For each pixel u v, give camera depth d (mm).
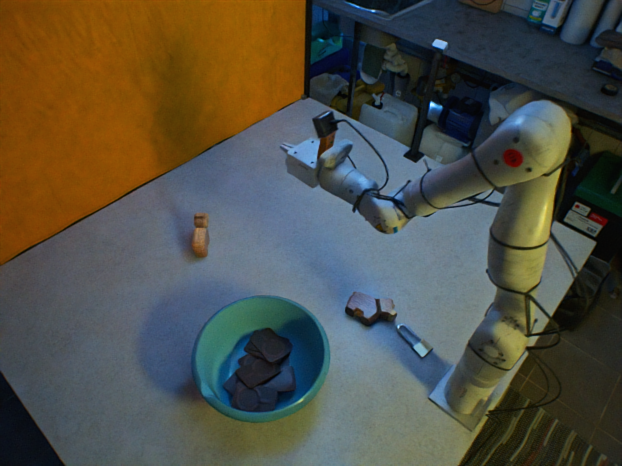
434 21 2197
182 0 1364
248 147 1784
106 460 992
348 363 1168
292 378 1101
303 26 1816
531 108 633
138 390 1103
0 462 1644
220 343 1140
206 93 1626
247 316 1162
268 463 999
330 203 1577
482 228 1515
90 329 1213
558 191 2642
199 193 1594
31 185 1301
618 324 2129
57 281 1318
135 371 1136
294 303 1128
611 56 1829
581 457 1705
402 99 2838
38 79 1170
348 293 1319
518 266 743
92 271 1347
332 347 1198
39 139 1257
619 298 2233
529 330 842
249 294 1307
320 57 2903
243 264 1382
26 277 1324
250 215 1526
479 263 1410
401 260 1410
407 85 2772
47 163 1310
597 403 1862
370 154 1775
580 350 2030
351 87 2571
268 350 1134
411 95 2994
